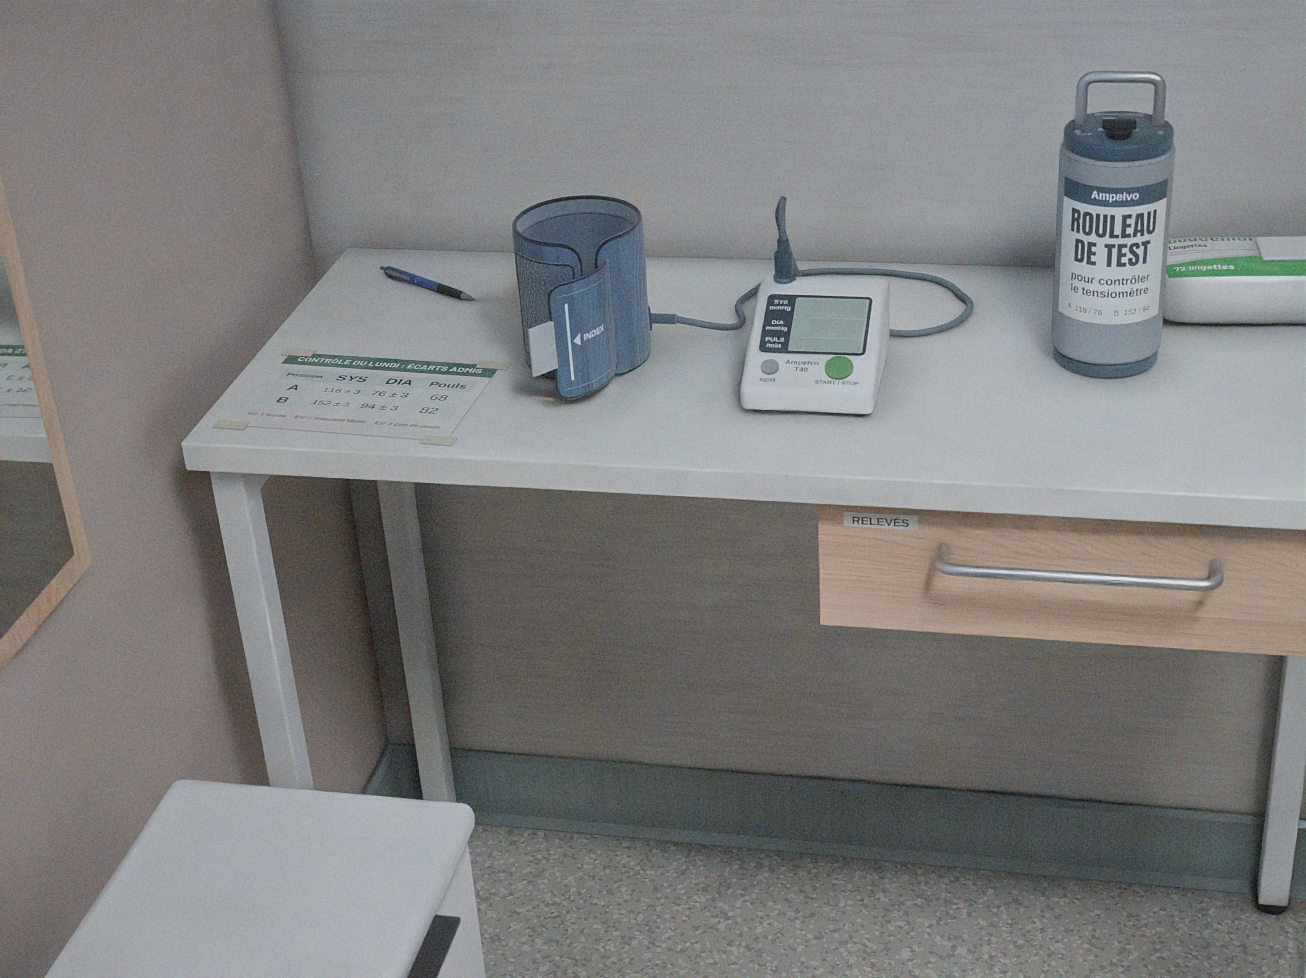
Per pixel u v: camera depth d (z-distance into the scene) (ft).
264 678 6.187
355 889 5.156
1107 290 5.605
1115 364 5.720
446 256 6.837
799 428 5.603
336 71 6.645
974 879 7.632
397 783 8.084
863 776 7.656
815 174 6.478
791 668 7.474
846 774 7.669
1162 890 7.519
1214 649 5.451
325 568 7.277
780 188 6.527
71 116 5.308
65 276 5.319
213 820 5.438
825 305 5.787
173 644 6.074
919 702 7.431
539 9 6.392
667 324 6.254
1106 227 5.515
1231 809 7.381
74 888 5.545
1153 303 5.661
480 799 8.069
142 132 5.706
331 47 6.606
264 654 6.138
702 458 5.485
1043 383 5.754
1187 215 6.291
